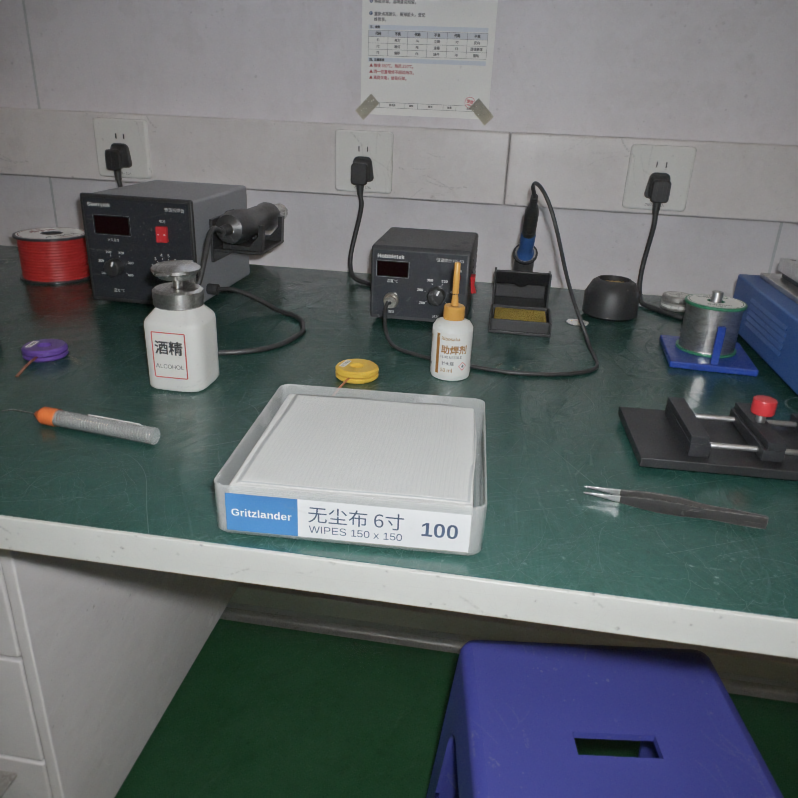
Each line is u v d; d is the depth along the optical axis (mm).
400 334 828
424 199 1040
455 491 437
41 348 701
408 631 1409
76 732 680
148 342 628
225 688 1283
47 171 1115
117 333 790
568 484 514
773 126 967
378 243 845
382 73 1018
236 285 1010
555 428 603
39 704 622
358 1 988
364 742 1187
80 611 665
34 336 770
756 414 556
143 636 800
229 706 1246
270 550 425
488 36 978
